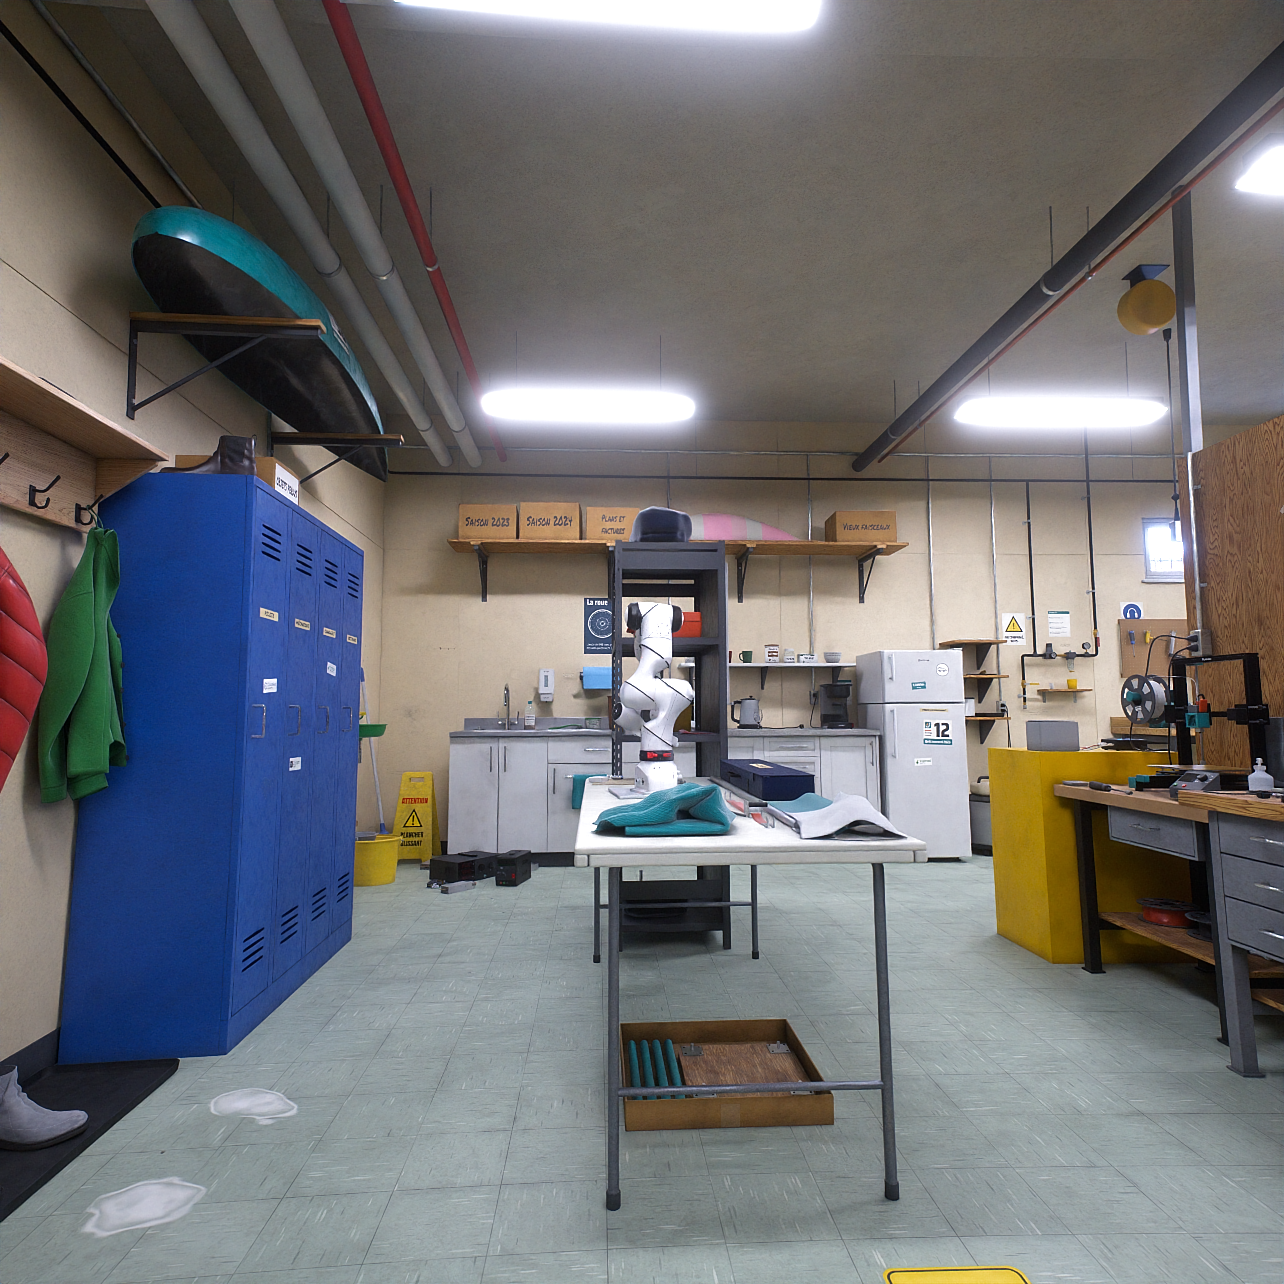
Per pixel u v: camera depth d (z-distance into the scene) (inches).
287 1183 71.78
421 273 167.34
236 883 100.31
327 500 190.94
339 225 151.49
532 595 241.75
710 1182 70.95
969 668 248.09
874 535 232.31
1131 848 134.38
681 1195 69.11
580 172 136.67
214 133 128.68
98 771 92.58
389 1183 71.37
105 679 94.50
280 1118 83.02
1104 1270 60.85
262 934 108.18
